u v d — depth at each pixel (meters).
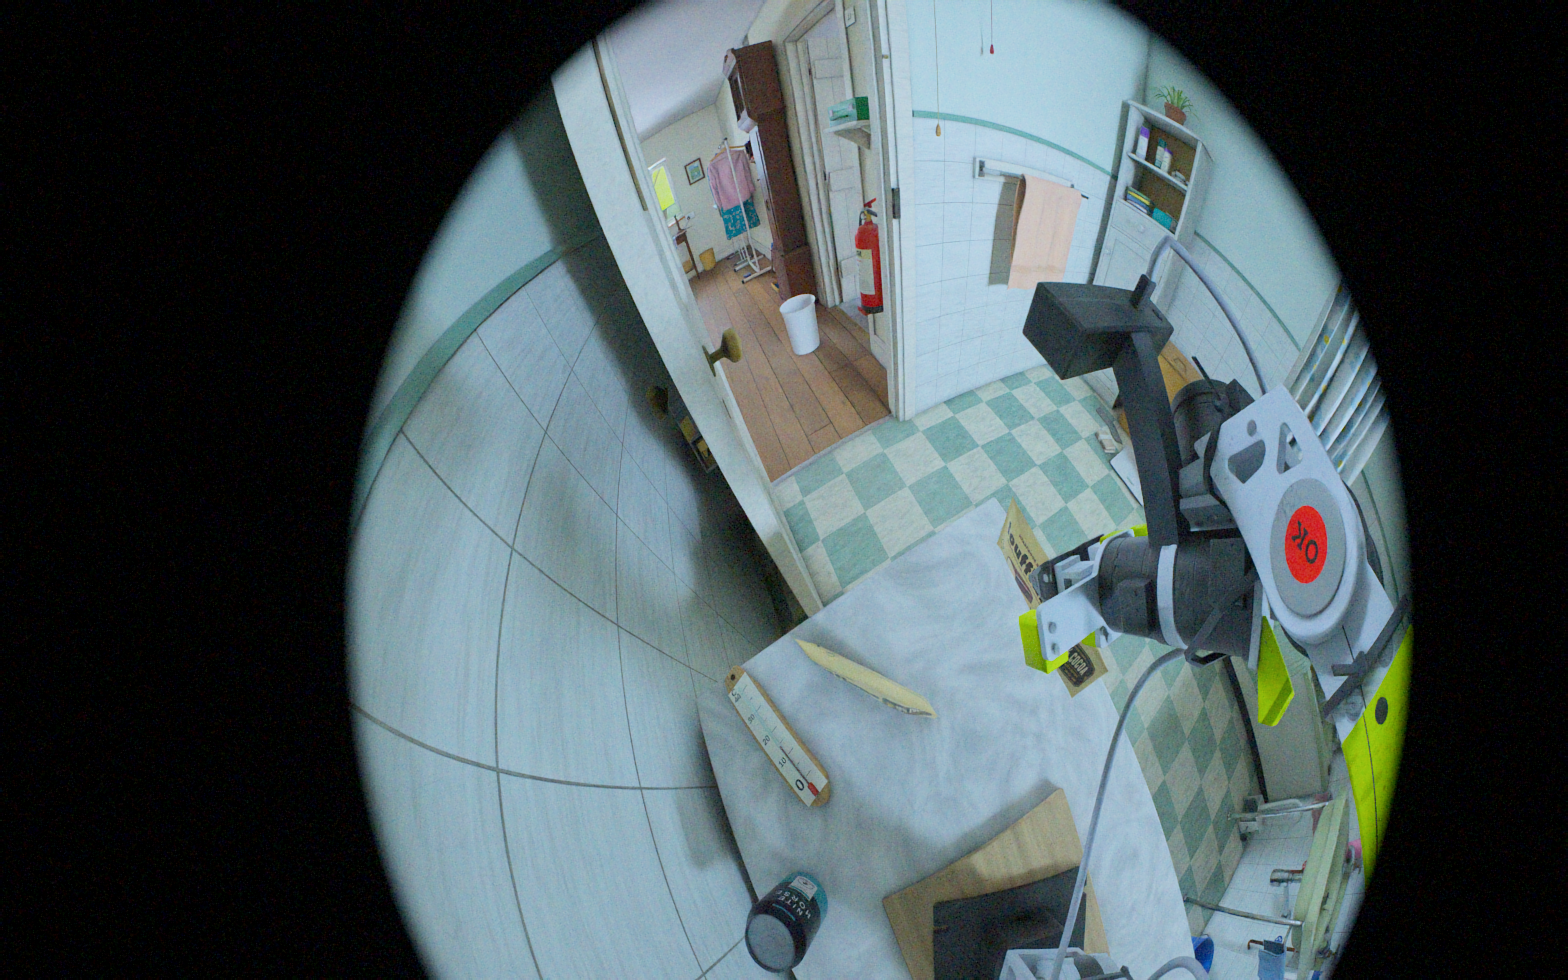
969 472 1.410
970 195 0.715
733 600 0.755
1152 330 0.091
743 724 0.342
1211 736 0.892
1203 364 0.868
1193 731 0.924
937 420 1.533
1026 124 0.440
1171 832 0.812
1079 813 0.278
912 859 0.286
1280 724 0.575
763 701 0.334
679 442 0.706
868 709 0.338
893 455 1.473
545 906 0.070
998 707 0.326
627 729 0.231
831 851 0.294
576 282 0.225
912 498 1.384
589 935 0.090
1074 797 0.285
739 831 0.303
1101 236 0.931
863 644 0.360
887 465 1.455
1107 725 0.304
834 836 0.299
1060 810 0.275
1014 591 0.365
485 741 0.071
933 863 0.282
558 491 0.202
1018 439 1.465
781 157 1.084
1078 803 0.282
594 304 0.298
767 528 0.512
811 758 0.312
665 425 0.621
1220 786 0.802
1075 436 1.463
